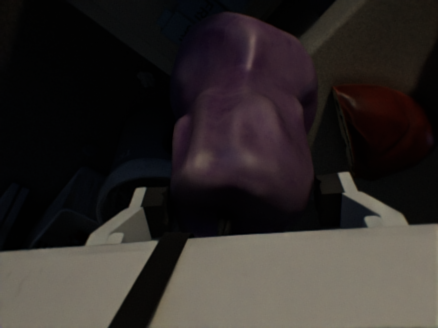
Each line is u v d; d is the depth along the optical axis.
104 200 1.211
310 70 0.221
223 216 0.173
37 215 1.730
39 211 1.715
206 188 0.161
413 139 0.343
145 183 1.492
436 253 0.119
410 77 0.359
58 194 1.647
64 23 1.216
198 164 0.160
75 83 1.342
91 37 1.246
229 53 0.208
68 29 1.228
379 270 0.115
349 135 0.345
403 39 0.336
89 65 1.303
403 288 0.110
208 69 0.213
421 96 0.372
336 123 0.386
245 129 0.169
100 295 0.120
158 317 0.111
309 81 0.220
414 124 0.341
